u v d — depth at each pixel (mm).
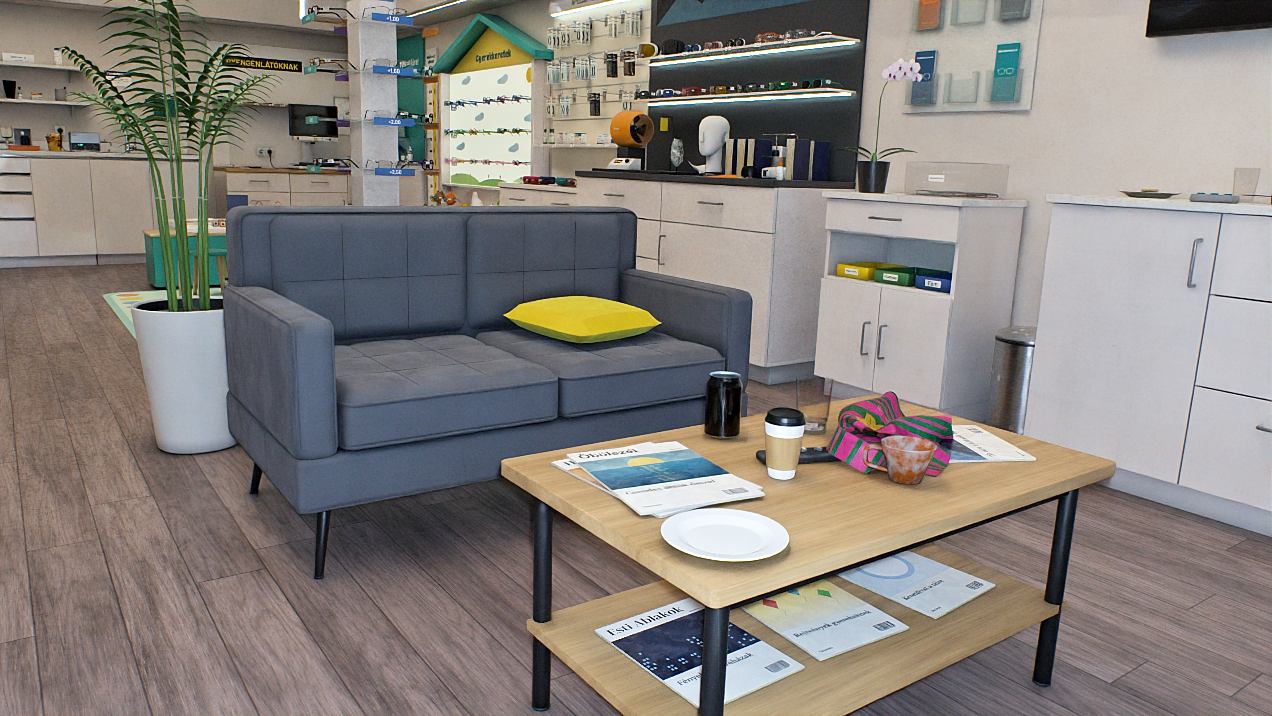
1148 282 2616
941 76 3660
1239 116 2810
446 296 2615
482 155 6993
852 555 1208
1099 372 2760
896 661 1456
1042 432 2933
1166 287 2576
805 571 1157
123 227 7327
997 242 3368
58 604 1871
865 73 3988
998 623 1591
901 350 3466
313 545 2208
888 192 3914
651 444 1588
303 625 1830
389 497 2056
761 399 3779
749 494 1361
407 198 7974
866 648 1493
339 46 8617
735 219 4028
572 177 6012
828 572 1260
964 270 3280
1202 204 2464
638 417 2433
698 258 4264
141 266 7316
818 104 4199
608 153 5642
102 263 7346
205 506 2423
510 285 2732
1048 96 3314
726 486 1392
